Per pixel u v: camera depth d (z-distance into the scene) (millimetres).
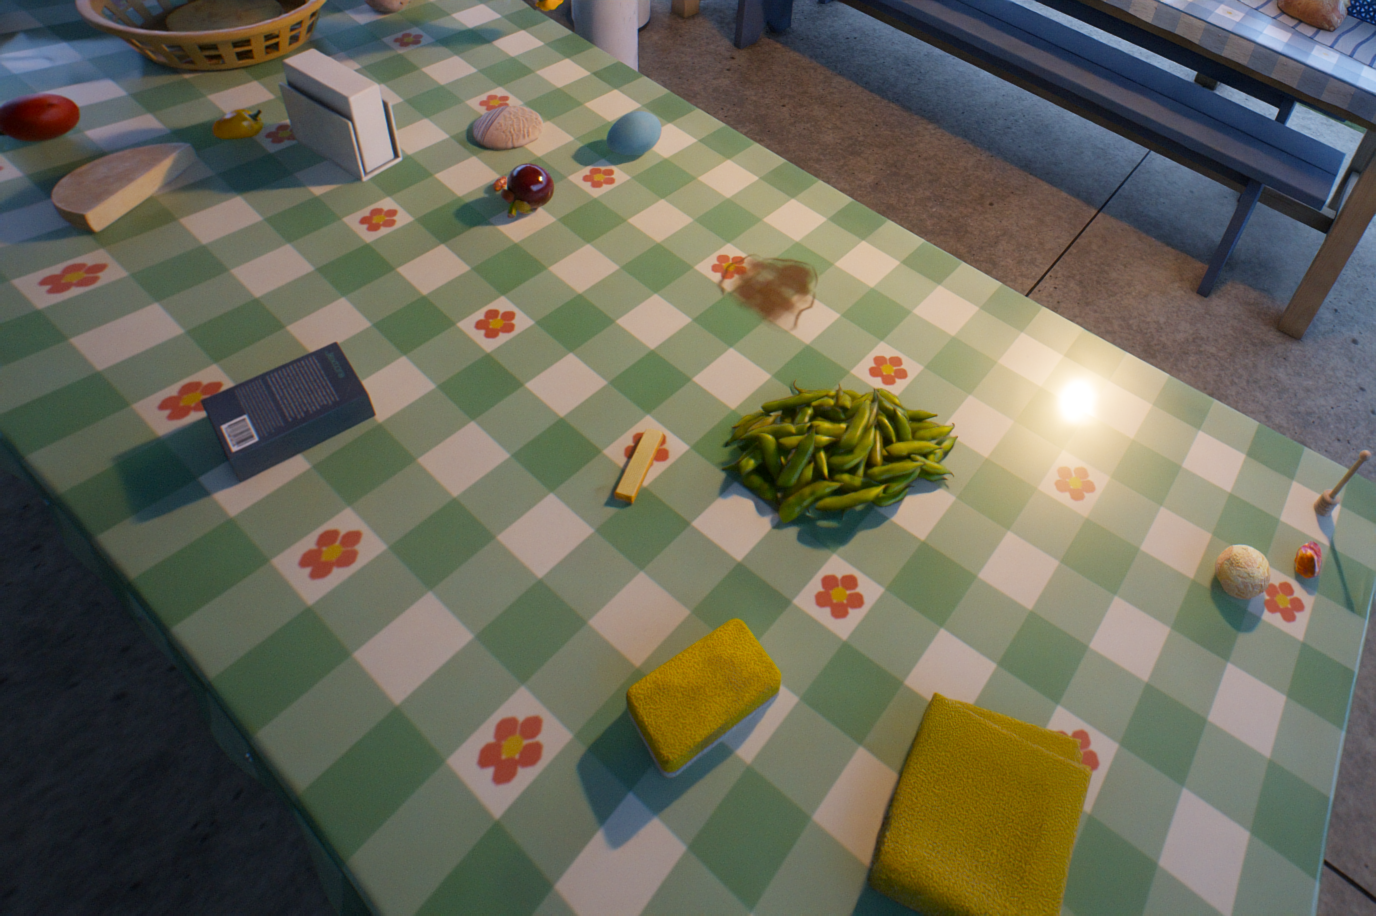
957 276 1117
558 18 2783
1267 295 2356
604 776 577
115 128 992
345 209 969
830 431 844
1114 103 2203
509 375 842
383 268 912
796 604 718
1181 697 711
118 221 881
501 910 513
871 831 584
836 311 1023
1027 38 2383
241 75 1124
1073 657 726
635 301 965
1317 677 746
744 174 1196
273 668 589
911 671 689
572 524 729
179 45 1141
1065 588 782
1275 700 722
